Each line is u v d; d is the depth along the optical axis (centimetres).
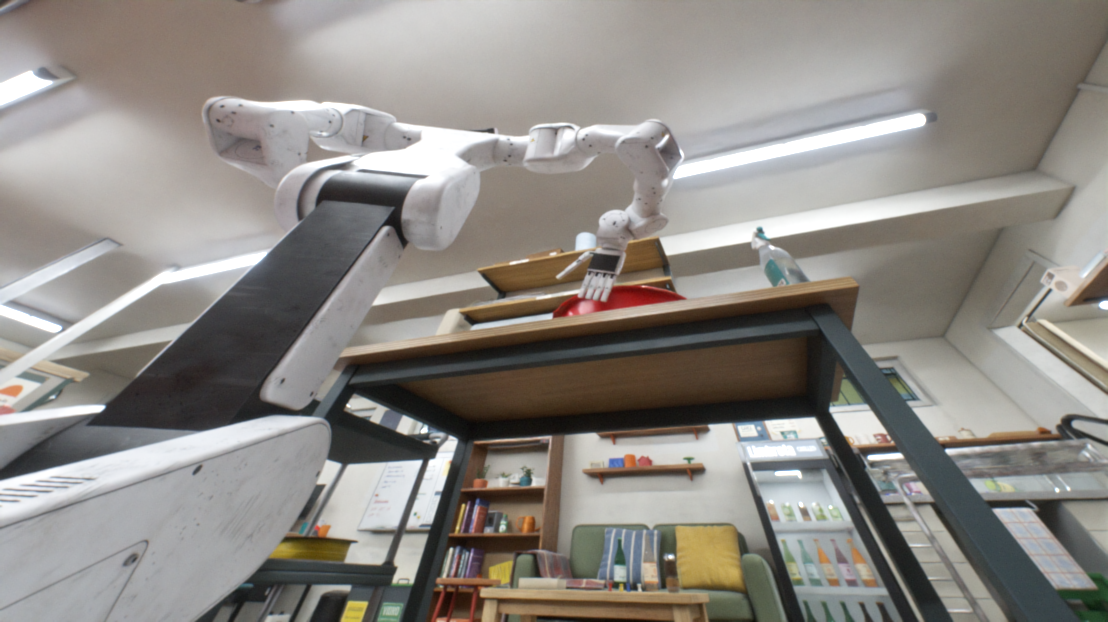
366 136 86.8
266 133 61.8
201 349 33.0
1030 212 197.3
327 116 74.7
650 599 141.8
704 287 284.9
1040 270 225.1
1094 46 155.8
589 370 91.2
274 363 32.8
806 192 215.4
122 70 170.0
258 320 35.8
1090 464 140.5
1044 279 193.7
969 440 252.0
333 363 41.1
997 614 171.9
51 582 15.0
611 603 146.3
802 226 215.1
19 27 157.4
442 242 55.9
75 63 168.1
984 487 242.2
